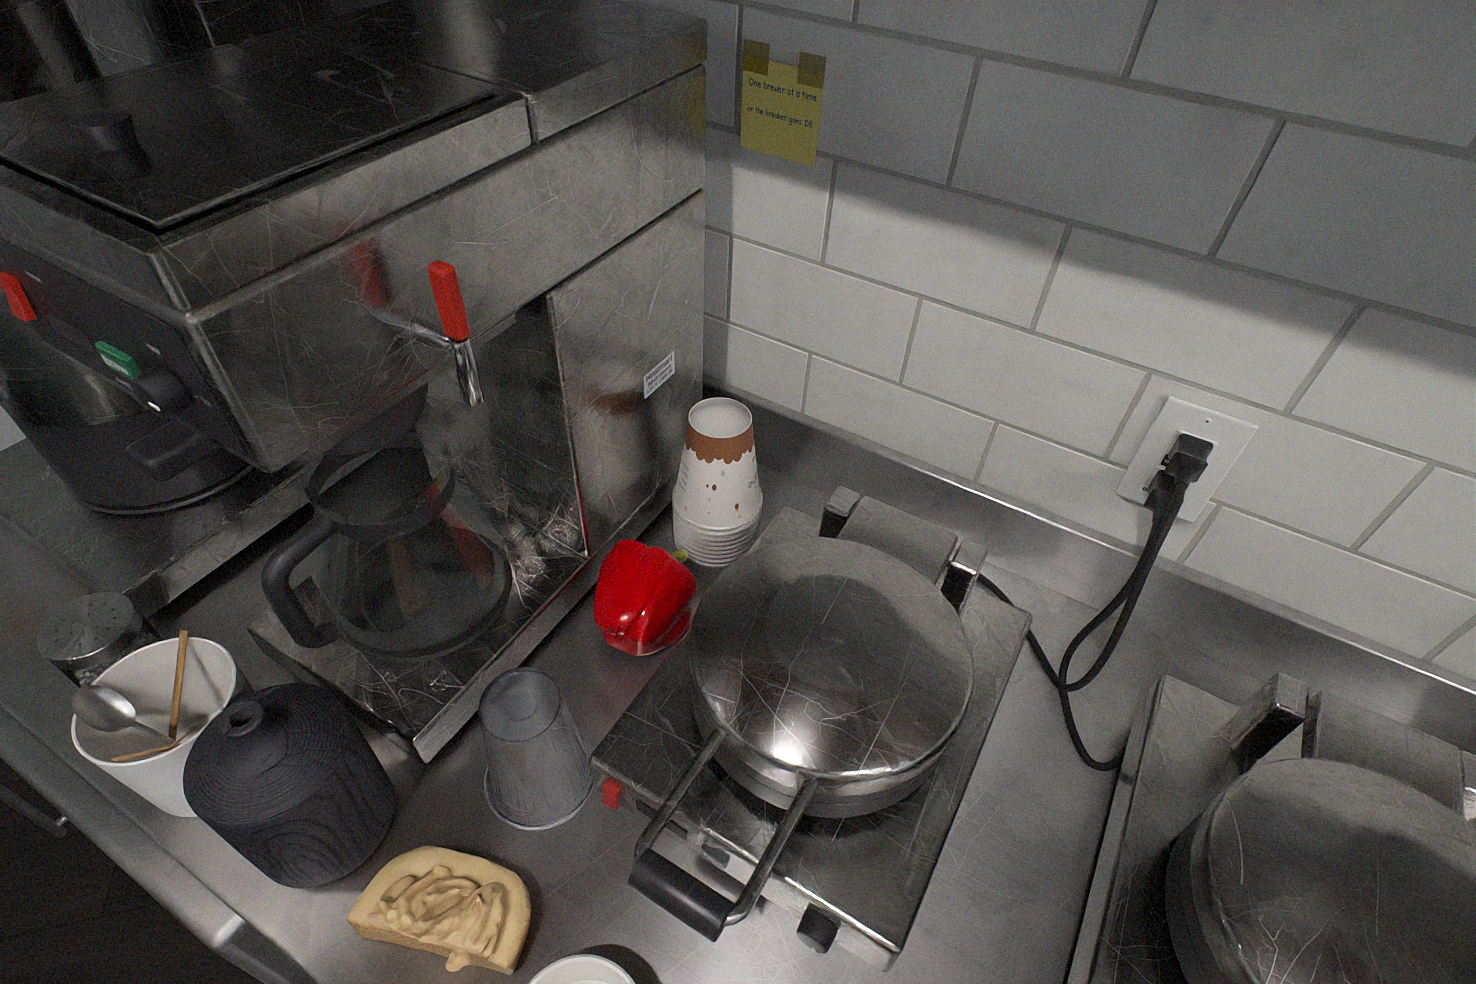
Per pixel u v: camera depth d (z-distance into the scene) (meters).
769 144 0.695
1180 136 0.538
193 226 0.334
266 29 0.627
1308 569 0.684
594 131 0.521
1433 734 0.698
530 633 0.714
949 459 0.813
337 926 0.576
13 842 1.449
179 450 0.454
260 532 0.810
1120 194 0.579
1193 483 0.677
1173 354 0.631
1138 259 0.600
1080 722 0.719
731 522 0.785
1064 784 0.677
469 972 0.559
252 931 0.639
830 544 0.641
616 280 0.611
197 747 0.531
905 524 0.678
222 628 0.750
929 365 0.756
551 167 0.499
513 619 0.706
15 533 0.799
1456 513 0.595
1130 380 0.662
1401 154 0.485
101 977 1.307
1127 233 0.593
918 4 0.571
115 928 1.358
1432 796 0.524
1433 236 0.502
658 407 0.758
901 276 0.713
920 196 0.658
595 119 0.519
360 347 0.425
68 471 0.740
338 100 0.429
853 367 0.806
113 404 0.693
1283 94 0.497
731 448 0.729
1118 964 0.513
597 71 0.501
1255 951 0.442
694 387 0.810
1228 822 0.494
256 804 0.505
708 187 0.761
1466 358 0.532
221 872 0.598
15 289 0.419
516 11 0.573
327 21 0.538
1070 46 0.539
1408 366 0.552
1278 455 0.637
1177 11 0.498
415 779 0.655
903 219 0.678
